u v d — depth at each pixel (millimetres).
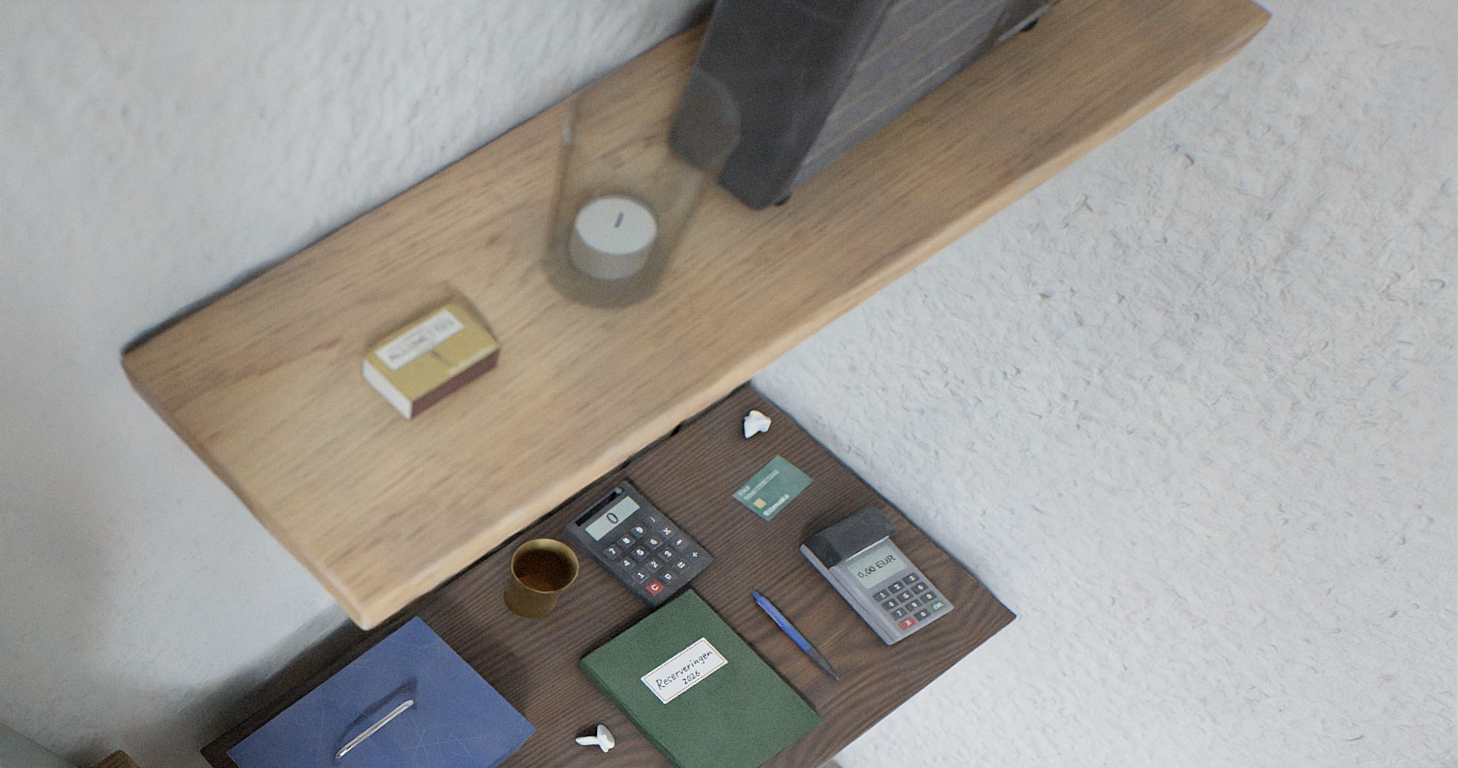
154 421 463
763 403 1019
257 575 712
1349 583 715
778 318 402
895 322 870
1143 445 767
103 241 350
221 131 340
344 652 1041
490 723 837
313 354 399
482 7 367
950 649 942
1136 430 763
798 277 408
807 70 346
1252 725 866
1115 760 1029
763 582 963
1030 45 442
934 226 415
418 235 415
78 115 301
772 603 957
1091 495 833
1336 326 614
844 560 929
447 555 374
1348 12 515
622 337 400
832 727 922
